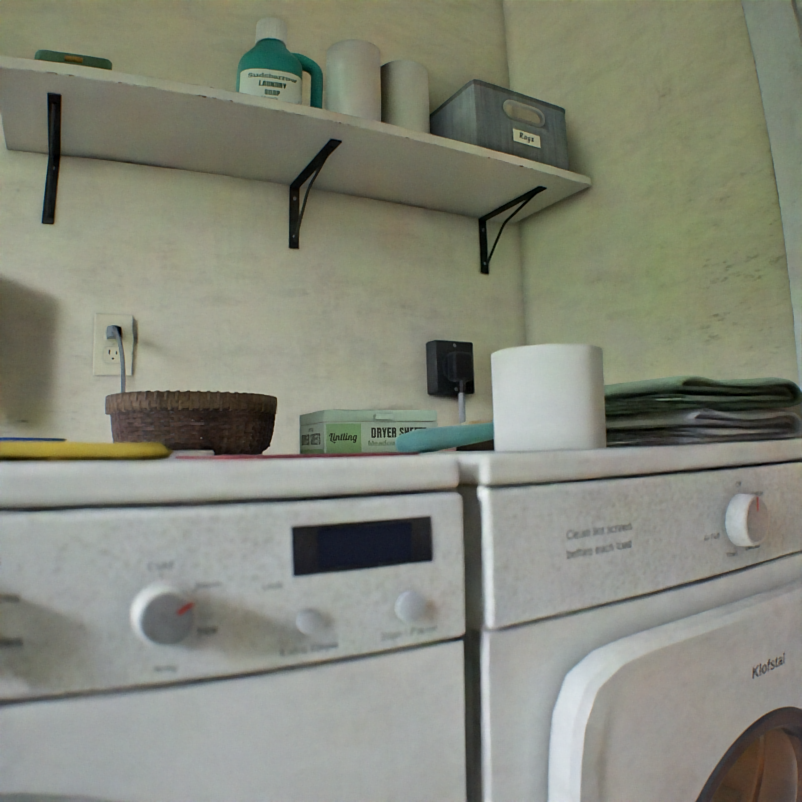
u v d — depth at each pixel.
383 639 0.430
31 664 0.322
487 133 1.237
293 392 1.275
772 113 0.966
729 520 0.621
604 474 0.548
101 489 0.352
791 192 0.945
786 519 0.688
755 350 1.029
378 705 0.429
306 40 1.353
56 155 1.074
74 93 0.886
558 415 0.577
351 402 1.335
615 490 0.549
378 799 0.421
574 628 0.521
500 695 0.479
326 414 0.920
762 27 0.967
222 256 1.225
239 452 0.861
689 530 0.596
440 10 1.549
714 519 0.617
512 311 1.565
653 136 1.219
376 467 0.441
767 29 0.959
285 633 0.397
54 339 1.061
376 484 0.440
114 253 1.124
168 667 0.359
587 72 1.380
